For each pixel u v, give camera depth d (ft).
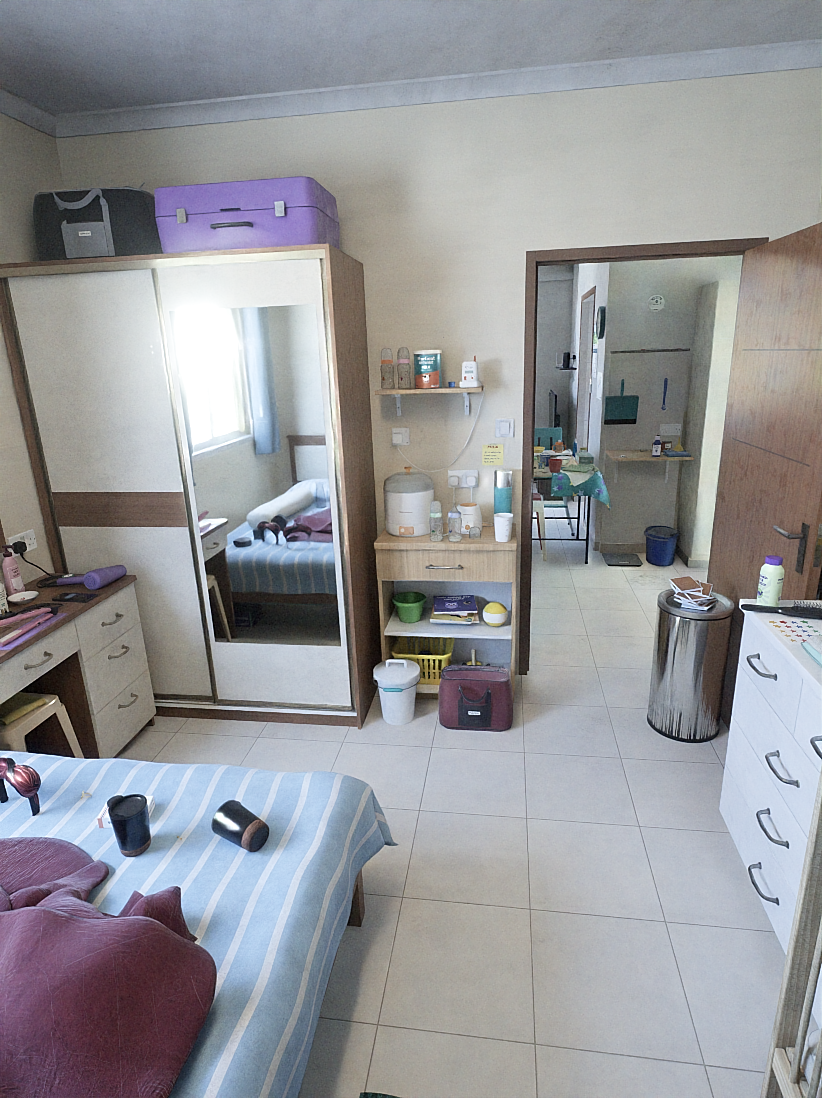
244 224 7.789
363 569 9.558
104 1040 3.327
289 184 7.708
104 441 8.855
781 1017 4.217
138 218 8.333
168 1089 3.267
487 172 8.771
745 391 8.570
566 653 11.689
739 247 8.595
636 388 15.951
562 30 7.234
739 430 8.773
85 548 9.412
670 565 16.141
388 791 8.169
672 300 15.411
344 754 8.957
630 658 11.419
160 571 9.346
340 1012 5.442
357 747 9.107
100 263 8.014
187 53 7.469
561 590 14.731
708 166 8.381
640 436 16.282
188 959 3.786
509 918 6.285
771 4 6.831
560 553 17.383
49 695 7.893
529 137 8.575
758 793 6.154
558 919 6.255
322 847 5.003
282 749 9.121
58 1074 3.210
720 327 14.035
